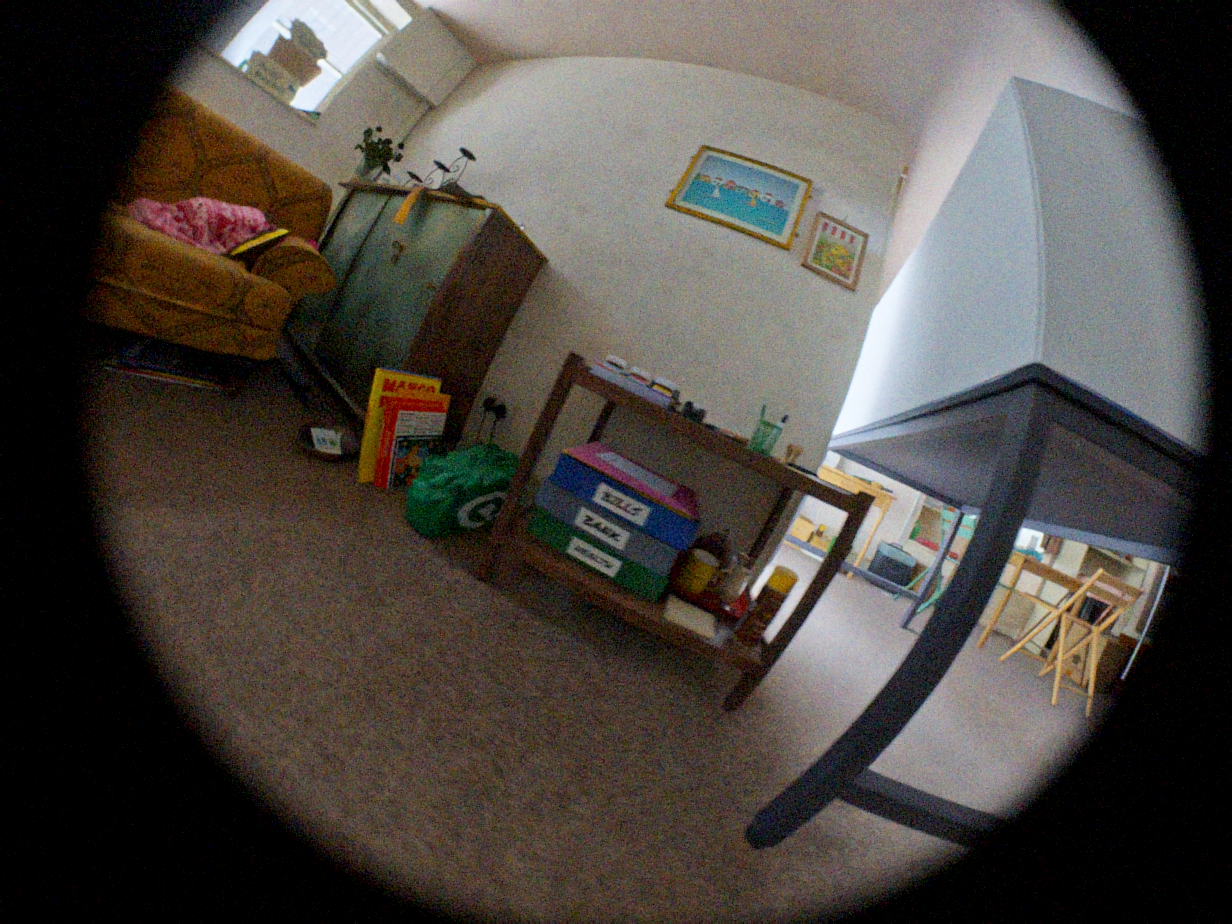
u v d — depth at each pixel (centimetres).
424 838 10.6
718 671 58.0
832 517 228.8
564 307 110.6
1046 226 21.2
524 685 37.2
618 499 60.7
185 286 28.5
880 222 96.2
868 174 99.0
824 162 102.6
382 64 110.0
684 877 13.5
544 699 36.1
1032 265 23.1
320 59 83.2
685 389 100.5
